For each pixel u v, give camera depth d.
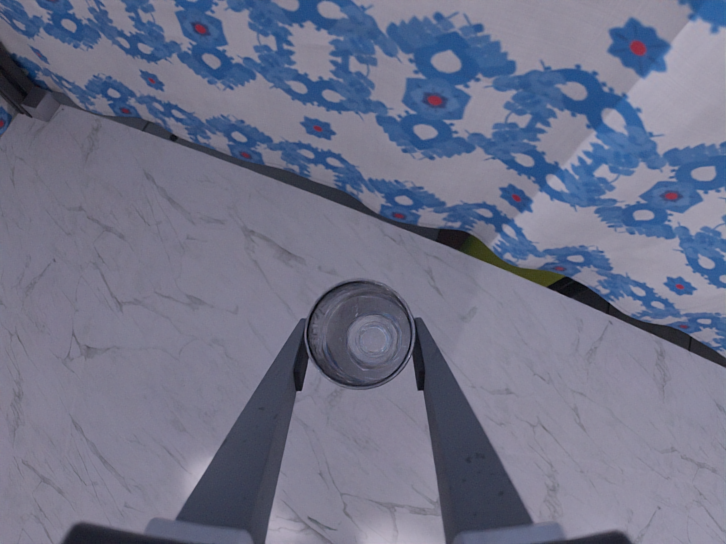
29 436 0.396
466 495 0.077
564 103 0.259
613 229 0.354
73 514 0.375
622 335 0.467
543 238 0.403
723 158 0.221
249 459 0.087
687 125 0.205
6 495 0.373
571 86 0.243
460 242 0.815
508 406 0.438
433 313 0.466
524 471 0.417
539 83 0.250
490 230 0.462
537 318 0.469
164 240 0.476
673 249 0.334
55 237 0.470
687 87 0.184
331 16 0.259
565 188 0.323
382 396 0.437
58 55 0.406
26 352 0.425
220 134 0.469
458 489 0.079
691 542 0.390
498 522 0.070
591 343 0.463
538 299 0.476
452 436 0.094
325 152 0.433
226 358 0.440
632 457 0.423
